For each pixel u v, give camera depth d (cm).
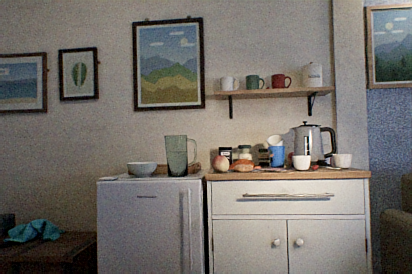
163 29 178.5
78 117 183.3
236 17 175.2
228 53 175.2
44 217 184.3
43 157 185.0
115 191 124.5
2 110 186.0
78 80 182.8
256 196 118.5
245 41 174.4
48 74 185.7
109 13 182.7
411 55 164.8
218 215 124.2
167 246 121.9
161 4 179.6
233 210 123.6
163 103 177.6
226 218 123.9
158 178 129.5
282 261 121.4
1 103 187.4
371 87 165.5
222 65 175.4
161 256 122.1
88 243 153.2
